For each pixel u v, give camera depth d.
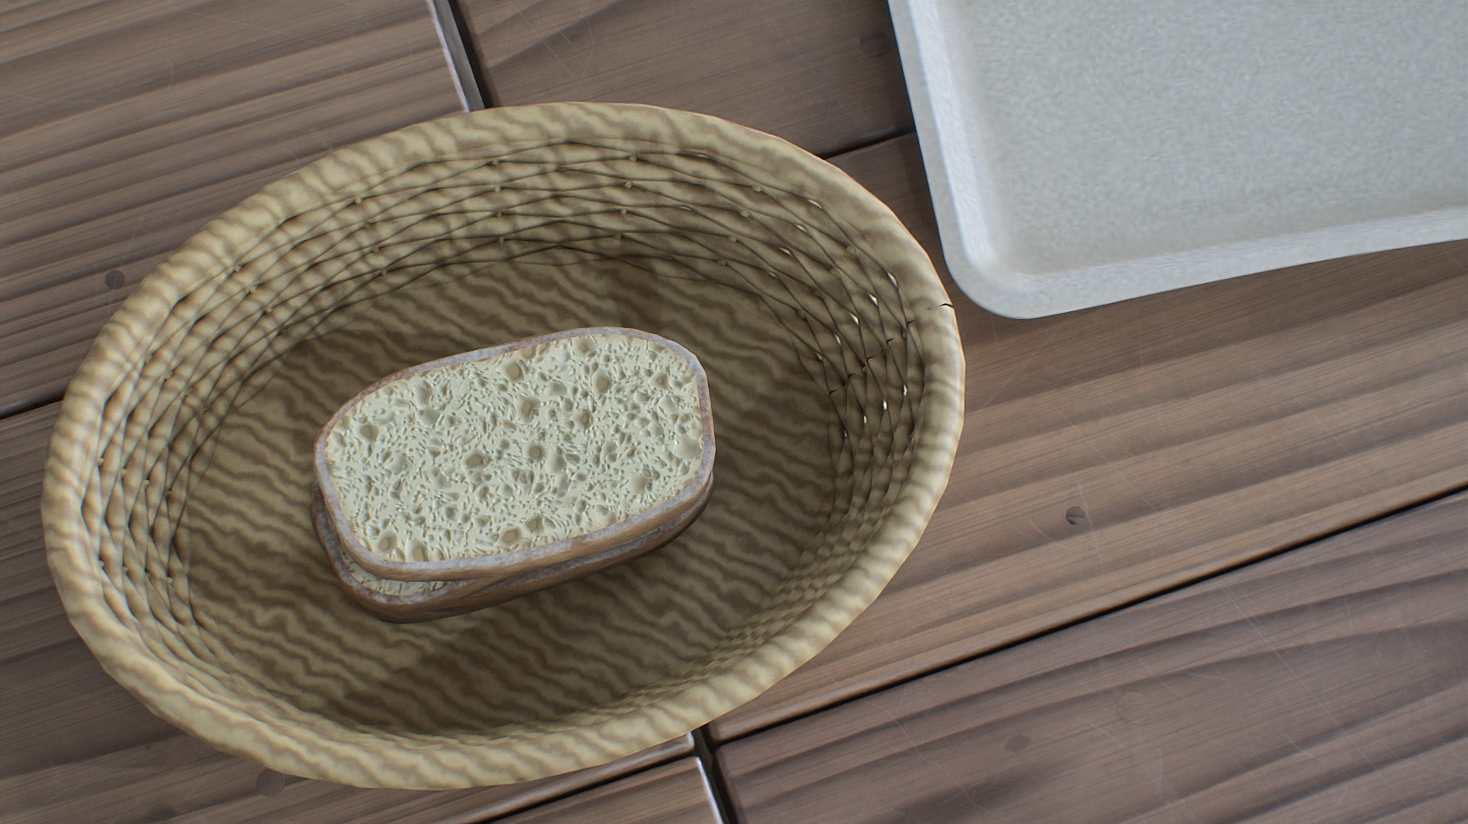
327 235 0.848
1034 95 0.916
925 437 0.813
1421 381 0.896
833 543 0.847
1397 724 0.866
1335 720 0.866
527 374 0.821
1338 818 0.858
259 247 0.834
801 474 0.874
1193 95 0.919
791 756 0.857
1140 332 0.897
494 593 0.833
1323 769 0.862
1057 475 0.884
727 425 0.878
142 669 0.785
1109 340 0.896
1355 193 0.912
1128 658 0.869
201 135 0.904
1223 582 0.876
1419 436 0.891
